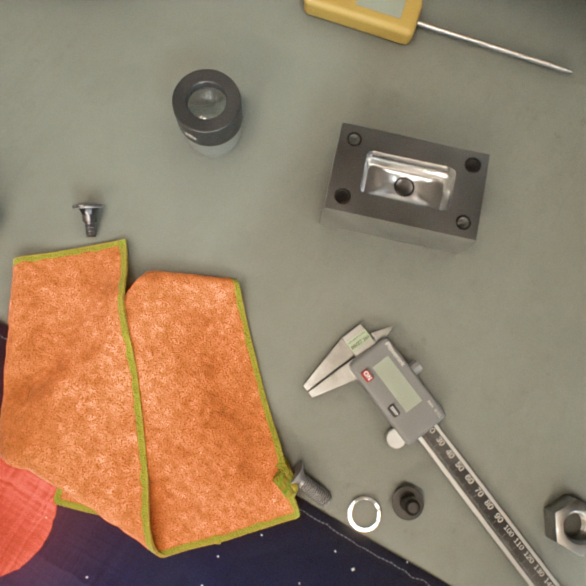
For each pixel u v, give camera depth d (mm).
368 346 383
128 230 397
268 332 388
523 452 380
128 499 350
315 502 370
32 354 373
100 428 358
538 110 423
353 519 369
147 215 400
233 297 385
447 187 382
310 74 422
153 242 396
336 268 397
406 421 366
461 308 395
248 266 396
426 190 382
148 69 419
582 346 393
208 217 401
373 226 382
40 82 414
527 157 417
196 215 401
